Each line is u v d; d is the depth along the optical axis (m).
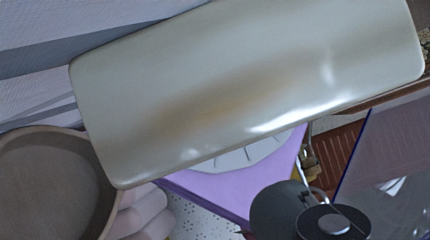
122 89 0.296
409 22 0.295
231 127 0.292
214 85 0.292
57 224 0.547
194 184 0.844
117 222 1.161
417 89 0.789
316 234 0.225
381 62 0.293
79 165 0.565
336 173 2.400
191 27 0.292
